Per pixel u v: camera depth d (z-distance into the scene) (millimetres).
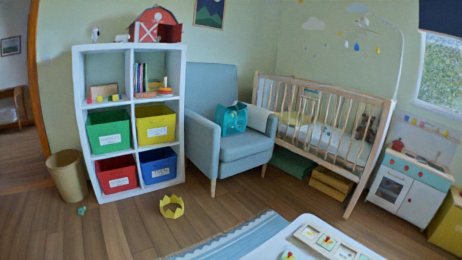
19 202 806
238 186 1584
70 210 964
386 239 941
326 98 1883
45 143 1009
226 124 1452
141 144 1256
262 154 1535
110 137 1087
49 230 740
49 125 1016
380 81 1374
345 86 1681
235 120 1425
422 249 756
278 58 2304
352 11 1410
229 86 1803
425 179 917
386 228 1043
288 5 1991
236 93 1873
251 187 1584
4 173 988
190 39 1565
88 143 1047
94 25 997
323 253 420
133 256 805
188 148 1514
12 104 1892
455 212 643
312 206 1364
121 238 898
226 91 1792
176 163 1496
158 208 1215
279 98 2092
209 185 1559
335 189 1535
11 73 1733
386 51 1259
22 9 1472
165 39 1344
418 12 898
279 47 2255
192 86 1563
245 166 1448
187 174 1678
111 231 924
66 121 1109
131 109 1104
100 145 1057
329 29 1671
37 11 672
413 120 1114
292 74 2184
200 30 1589
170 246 930
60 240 716
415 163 983
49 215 845
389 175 1175
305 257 425
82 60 973
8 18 1336
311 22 1816
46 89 932
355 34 1462
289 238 496
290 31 2069
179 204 1292
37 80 855
